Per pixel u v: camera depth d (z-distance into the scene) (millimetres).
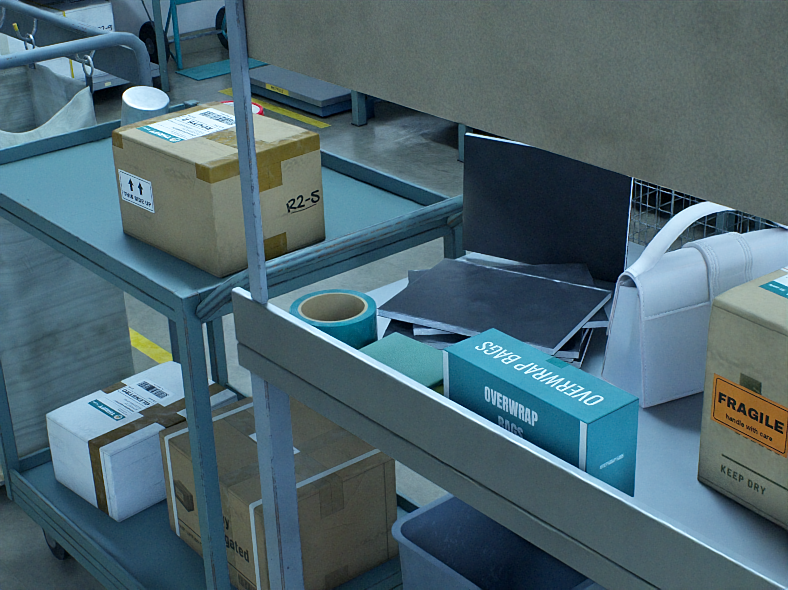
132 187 1999
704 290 1417
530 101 1097
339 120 5258
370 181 2225
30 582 2588
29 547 2694
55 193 2243
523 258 1763
